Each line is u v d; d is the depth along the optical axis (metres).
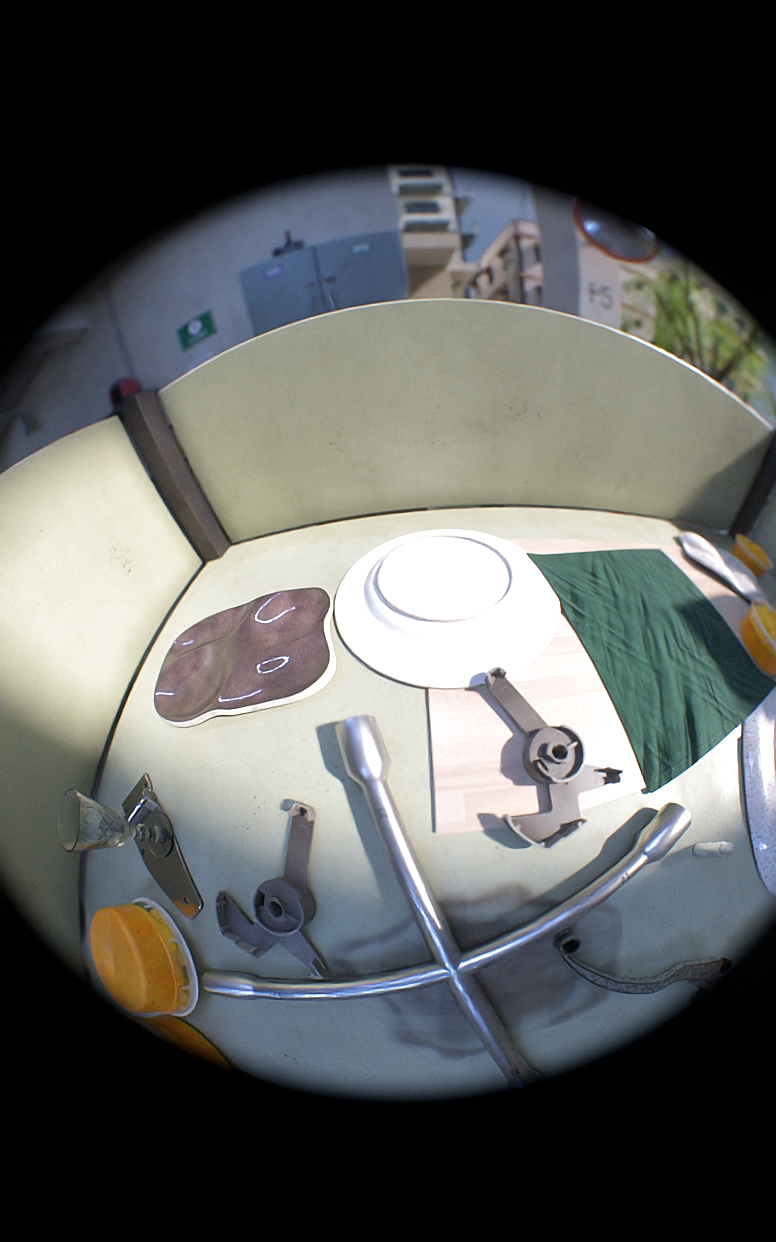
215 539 0.378
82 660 0.164
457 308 0.146
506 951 0.065
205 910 0.090
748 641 0.146
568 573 0.260
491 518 0.358
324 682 0.201
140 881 0.091
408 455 0.316
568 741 0.142
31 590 0.096
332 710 0.198
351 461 0.321
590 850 0.105
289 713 0.199
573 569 0.263
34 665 0.099
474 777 0.151
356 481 0.347
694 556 0.244
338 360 0.203
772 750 0.069
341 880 0.117
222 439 0.264
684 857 0.073
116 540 0.209
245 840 0.133
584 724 0.159
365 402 0.252
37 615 0.105
